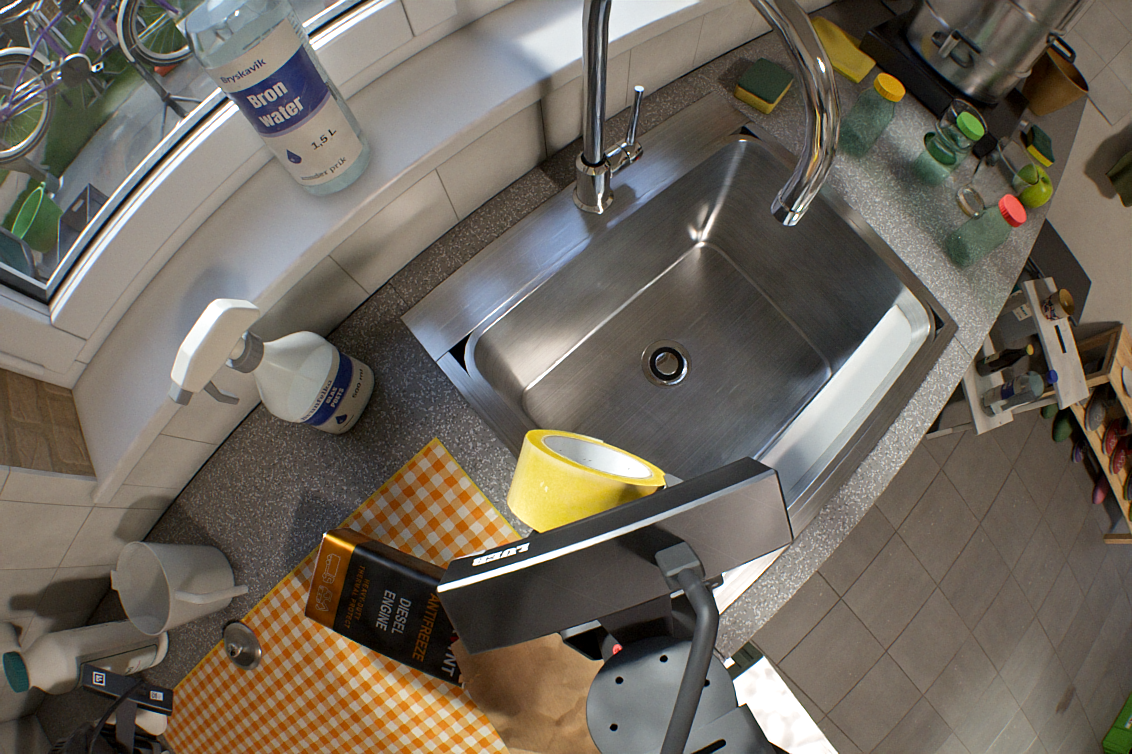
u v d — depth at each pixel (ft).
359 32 1.231
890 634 4.268
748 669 2.115
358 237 1.564
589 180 1.740
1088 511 4.440
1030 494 4.537
